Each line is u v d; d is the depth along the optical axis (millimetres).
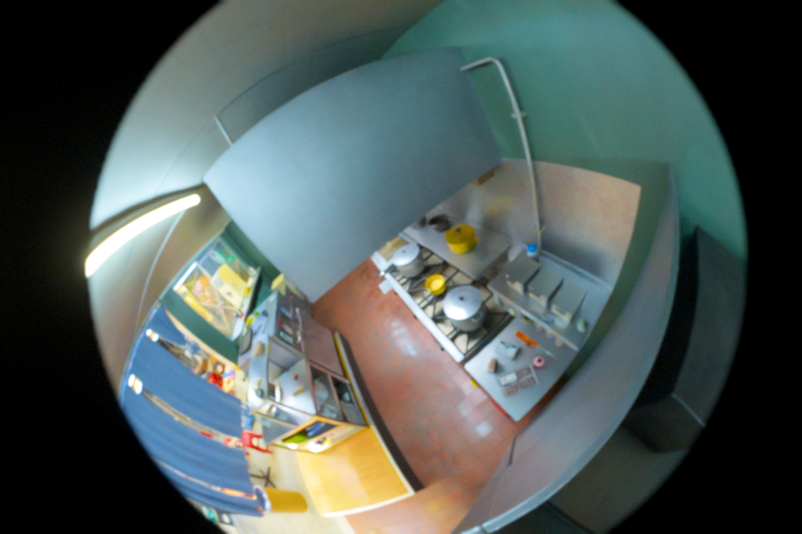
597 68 175
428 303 1883
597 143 343
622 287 521
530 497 60
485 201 1004
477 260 1057
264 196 395
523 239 941
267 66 265
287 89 501
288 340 1595
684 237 200
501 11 200
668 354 114
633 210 352
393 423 1795
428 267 2277
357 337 2922
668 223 154
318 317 3689
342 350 2505
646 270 291
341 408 1540
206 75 107
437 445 1468
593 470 129
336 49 402
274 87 414
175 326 1022
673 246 110
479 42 352
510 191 802
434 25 370
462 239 1092
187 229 849
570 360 908
